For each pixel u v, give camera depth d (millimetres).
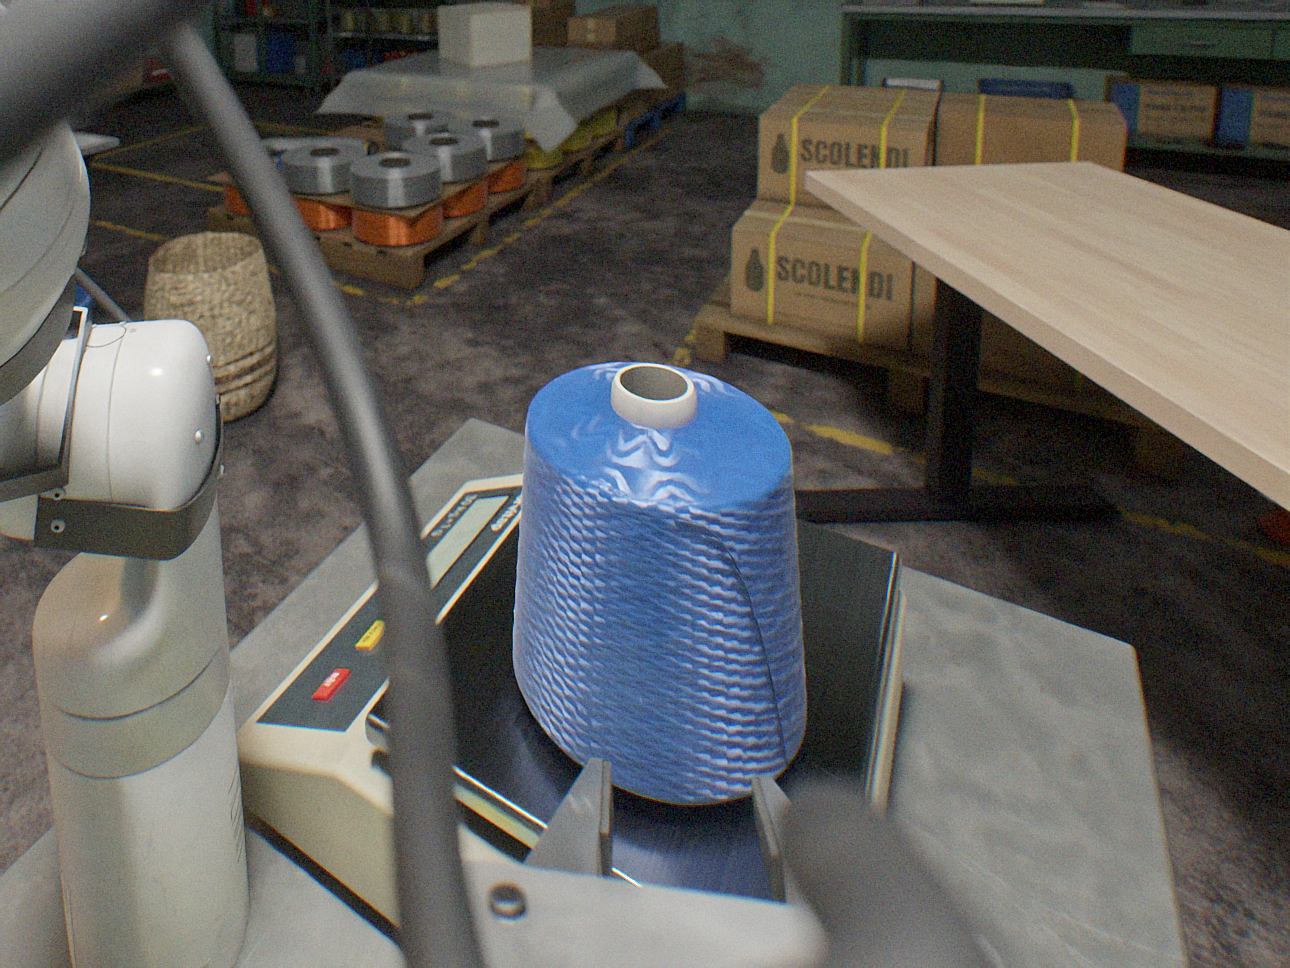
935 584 658
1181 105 4001
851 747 414
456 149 3523
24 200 235
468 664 470
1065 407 2054
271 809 484
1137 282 1242
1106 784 504
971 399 1815
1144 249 1356
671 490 376
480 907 131
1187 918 1119
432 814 70
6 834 1296
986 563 1733
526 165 4119
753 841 374
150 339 397
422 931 62
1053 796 499
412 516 98
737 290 2547
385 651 86
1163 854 466
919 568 1728
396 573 92
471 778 408
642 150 4909
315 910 459
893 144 2529
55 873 483
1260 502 1869
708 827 381
